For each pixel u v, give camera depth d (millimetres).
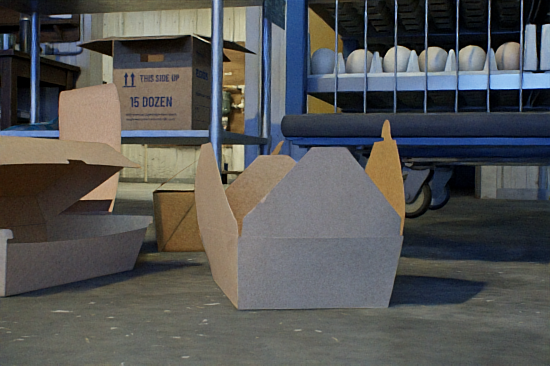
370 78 1074
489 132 1006
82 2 3327
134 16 9694
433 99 1245
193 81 2871
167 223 1199
